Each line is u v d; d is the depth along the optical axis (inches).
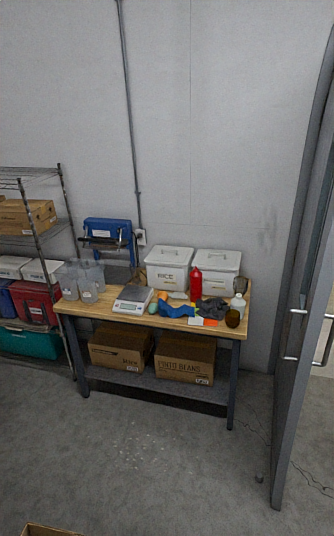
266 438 81.17
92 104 72.86
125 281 84.55
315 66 59.15
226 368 89.11
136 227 85.74
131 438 82.76
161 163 75.17
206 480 73.37
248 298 75.86
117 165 78.44
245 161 69.90
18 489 74.62
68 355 94.44
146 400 92.45
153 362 92.30
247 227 77.23
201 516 67.85
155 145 73.49
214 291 76.56
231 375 73.29
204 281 75.88
